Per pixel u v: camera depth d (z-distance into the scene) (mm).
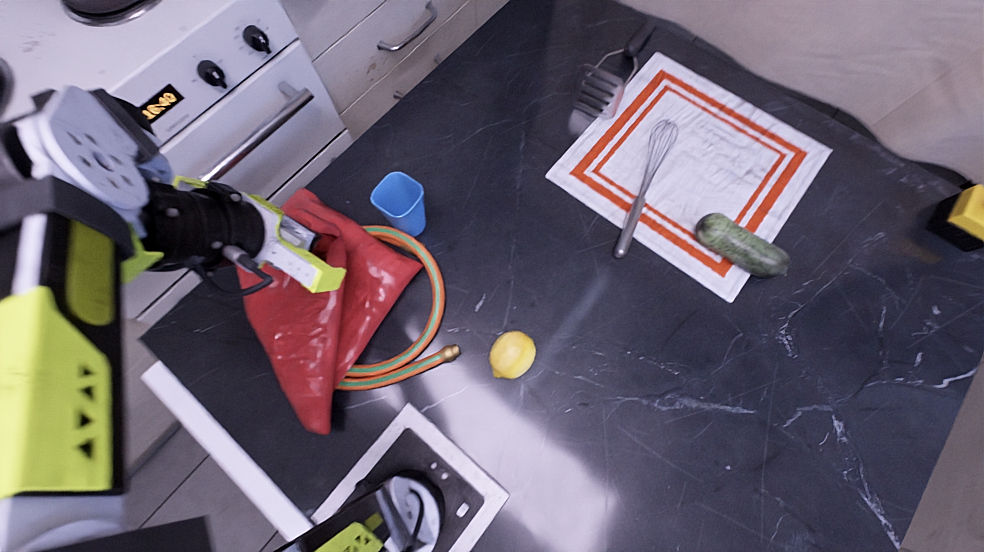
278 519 510
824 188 651
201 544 145
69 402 126
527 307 592
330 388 507
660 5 752
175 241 262
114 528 121
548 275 608
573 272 609
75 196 173
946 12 530
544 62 740
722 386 554
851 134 683
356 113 917
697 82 721
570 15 776
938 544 753
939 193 646
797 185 652
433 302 576
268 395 556
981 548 695
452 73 734
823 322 581
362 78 866
